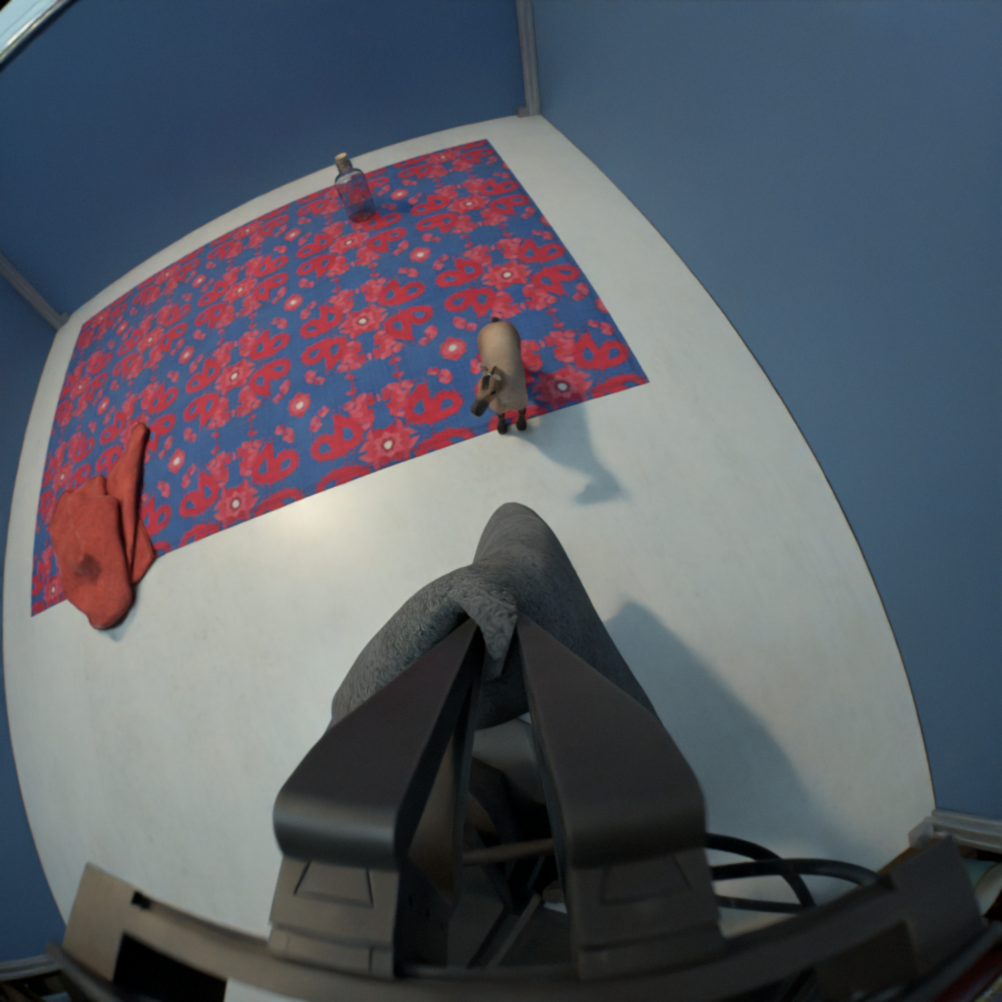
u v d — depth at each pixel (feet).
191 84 1.248
